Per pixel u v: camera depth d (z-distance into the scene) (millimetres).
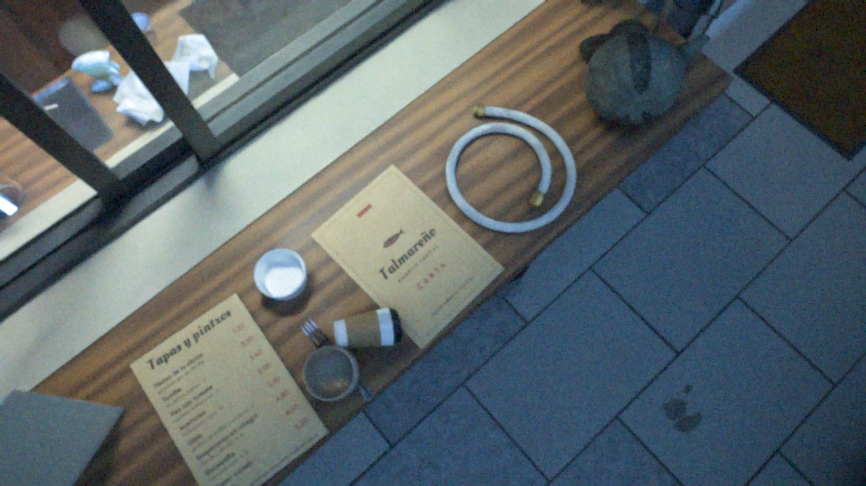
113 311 1105
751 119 2362
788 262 2160
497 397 2016
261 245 1144
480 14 1320
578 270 2162
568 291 2136
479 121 1229
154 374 1059
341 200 1174
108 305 1109
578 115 1230
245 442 1017
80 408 921
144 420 1038
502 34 1303
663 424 1978
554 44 1290
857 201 2236
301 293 1111
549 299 2128
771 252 2174
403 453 1960
